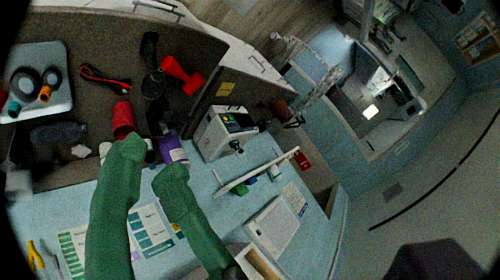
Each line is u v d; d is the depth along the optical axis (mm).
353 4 1117
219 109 674
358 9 1131
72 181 198
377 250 740
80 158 263
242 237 638
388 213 1047
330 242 1031
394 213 964
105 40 144
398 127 2823
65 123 149
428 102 1112
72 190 190
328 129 2130
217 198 704
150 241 348
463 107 644
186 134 742
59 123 127
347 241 1176
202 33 341
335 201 1600
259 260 438
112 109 290
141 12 232
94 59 150
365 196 1761
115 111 284
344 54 3269
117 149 52
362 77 4592
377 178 1744
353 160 1954
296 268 664
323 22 1743
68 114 152
